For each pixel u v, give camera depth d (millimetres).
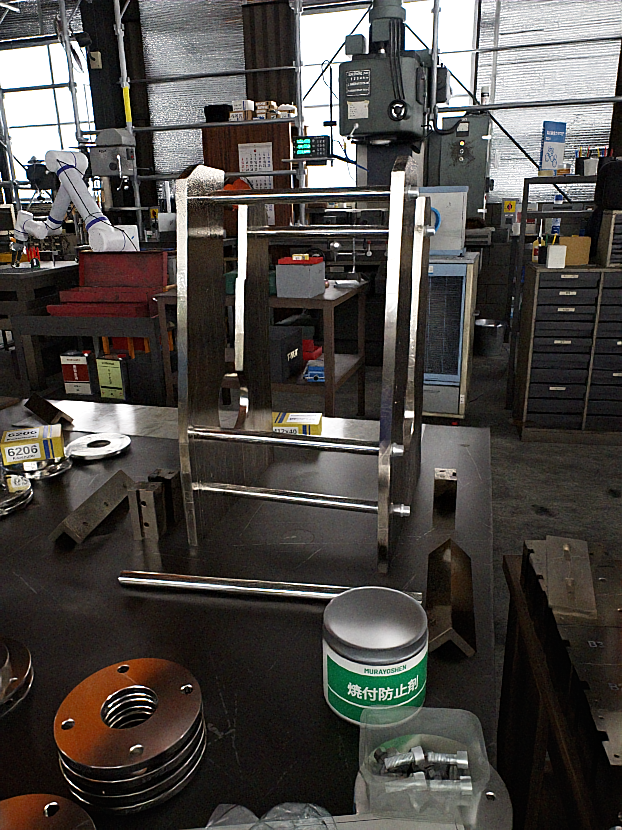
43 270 4406
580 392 3215
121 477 1432
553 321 3144
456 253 3391
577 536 2410
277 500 1280
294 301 3016
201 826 664
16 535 1263
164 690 750
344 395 4218
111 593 1067
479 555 1155
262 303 1442
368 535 1232
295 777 718
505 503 2682
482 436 1728
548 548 1002
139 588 1079
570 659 770
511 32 5694
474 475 1487
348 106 4710
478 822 633
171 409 2008
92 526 1263
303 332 5283
